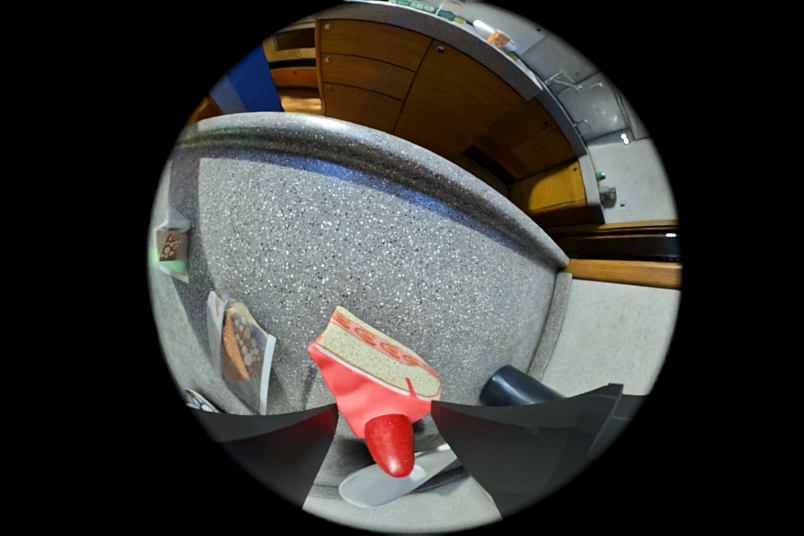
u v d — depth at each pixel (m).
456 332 0.147
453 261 0.142
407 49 0.268
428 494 0.112
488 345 0.166
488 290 0.159
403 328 0.128
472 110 0.546
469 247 0.148
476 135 0.710
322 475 0.085
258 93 0.095
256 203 0.082
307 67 0.428
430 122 0.708
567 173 0.744
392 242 0.122
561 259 0.196
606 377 0.082
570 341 0.171
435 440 0.152
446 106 0.567
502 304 0.169
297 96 0.666
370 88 0.500
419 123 0.733
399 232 0.124
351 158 0.104
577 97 0.350
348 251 0.111
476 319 0.155
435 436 0.151
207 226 0.061
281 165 0.086
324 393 0.104
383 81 0.455
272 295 0.091
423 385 0.079
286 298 0.095
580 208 0.689
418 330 0.133
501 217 0.143
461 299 0.147
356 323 0.102
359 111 0.673
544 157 0.834
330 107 0.621
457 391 0.155
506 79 0.300
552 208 0.895
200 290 0.058
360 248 0.114
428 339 0.137
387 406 0.058
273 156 0.082
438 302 0.138
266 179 0.083
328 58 0.268
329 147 0.092
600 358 0.107
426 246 0.132
